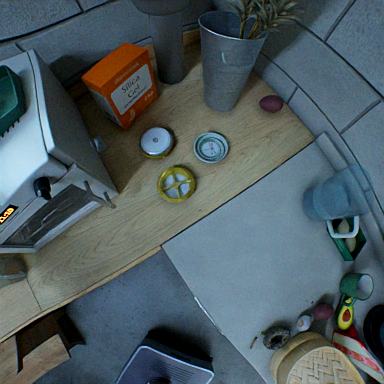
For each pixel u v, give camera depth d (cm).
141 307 127.2
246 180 55.8
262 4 22.3
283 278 49.4
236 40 31.9
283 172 56.5
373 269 48.5
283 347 42.2
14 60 31.9
